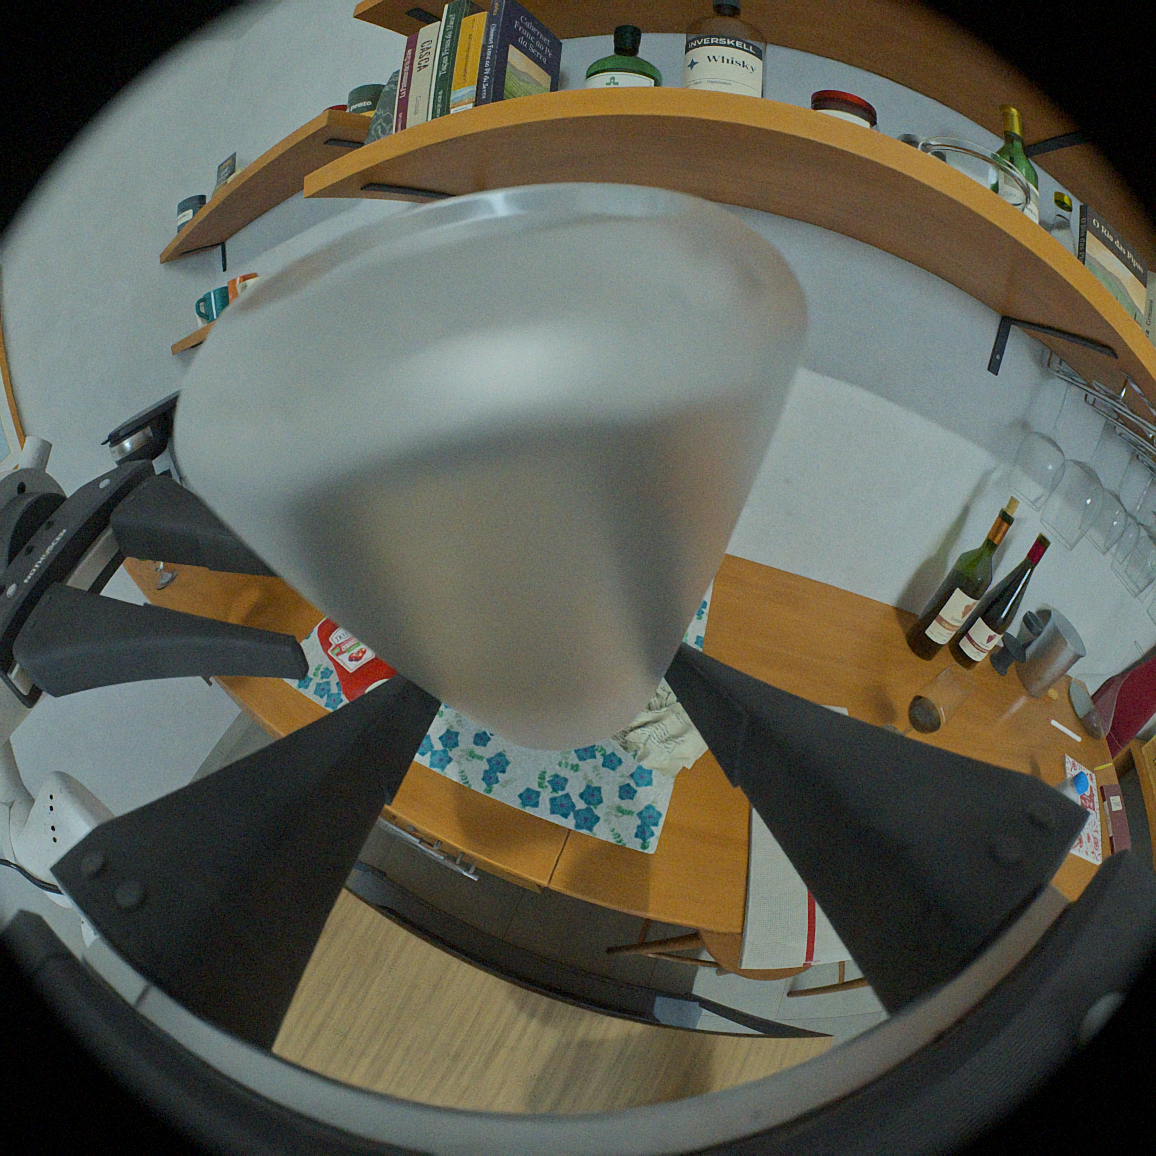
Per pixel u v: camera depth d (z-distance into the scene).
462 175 0.282
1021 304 0.172
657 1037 0.280
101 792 0.488
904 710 0.459
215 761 1.038
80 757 0.432
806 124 0.108
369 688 0.400
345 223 0.469
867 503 0.548
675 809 0.374
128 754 0.636
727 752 0.071
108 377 0.401
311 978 0.276
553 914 0.924
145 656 0.059
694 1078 0.221
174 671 0.067
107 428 0.460
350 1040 0.219
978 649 0.480
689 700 0.096
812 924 0.257
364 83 0.221
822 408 0.489
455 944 0.725
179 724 0.875
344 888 0.399
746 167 0.205
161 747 0.785
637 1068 0.242
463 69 0.137
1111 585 0.319
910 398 0.414
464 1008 0.301
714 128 0.144
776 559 0.683
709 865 0.327
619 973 0.786
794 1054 0.222
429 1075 0.207
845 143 0.107
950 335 0.322
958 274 0.224
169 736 0.826
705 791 0.389
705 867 0.325
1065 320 0.117
